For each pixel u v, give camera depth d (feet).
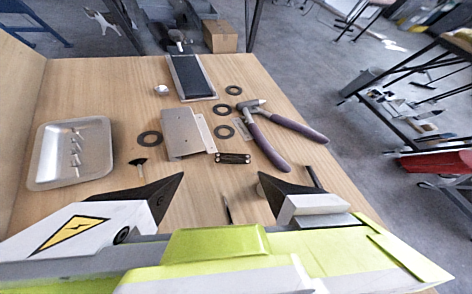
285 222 0.245
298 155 0.857
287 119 0.894
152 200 0.232
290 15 9.408
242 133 0.869
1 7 3.771
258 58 6.310
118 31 5.469
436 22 11.036
